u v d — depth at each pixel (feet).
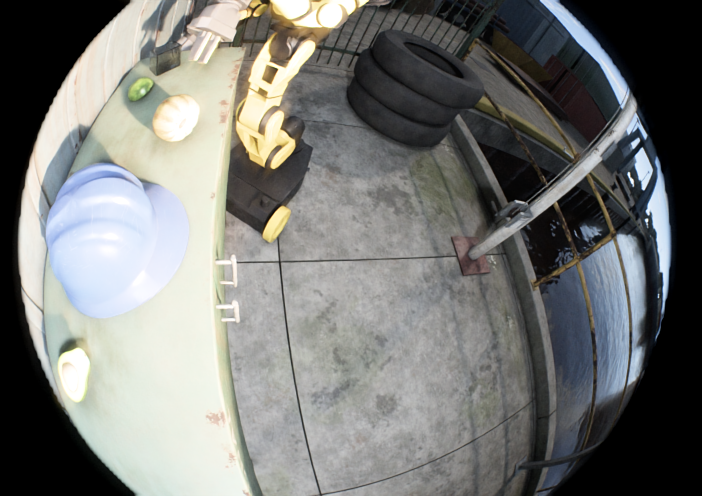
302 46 2.740
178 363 0.961
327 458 3.562
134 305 0.969
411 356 4.868
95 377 0.717
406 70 5.498
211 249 1.245
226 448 0.854
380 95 6.375
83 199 0.659
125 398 0.761
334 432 3.833
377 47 5.788
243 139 3.940
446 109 6.374
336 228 5.576
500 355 5.496
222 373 1.477
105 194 0.732
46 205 0.741
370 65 6.141
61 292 0.780
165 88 1.600
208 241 1.253
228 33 1.196
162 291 1.070
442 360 5.015
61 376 0.477
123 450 0.570
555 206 5.472
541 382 5.236
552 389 4.963
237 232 4.869
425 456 3.966
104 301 0.854
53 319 0.672
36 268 0.609
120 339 0.884
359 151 6.803
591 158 3.036
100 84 1.098
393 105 6.423
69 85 0.491
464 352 5.244
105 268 0.768
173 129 1.273
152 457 0.656
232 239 4.780
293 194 5.297
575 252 4.924
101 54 0.782
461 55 7.915
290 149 4.817
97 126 1.246
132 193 0.863
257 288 4.558
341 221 5.687
